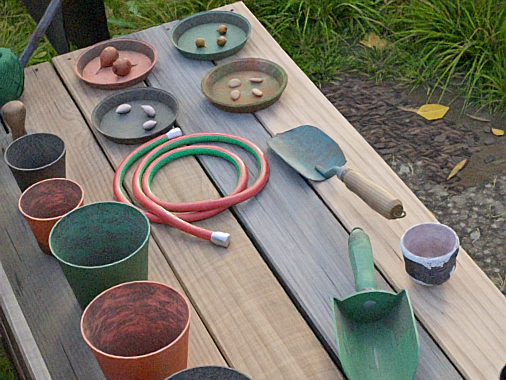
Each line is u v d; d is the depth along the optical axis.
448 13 3.590
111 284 1.622
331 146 1.892
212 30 2.207
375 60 3.522
